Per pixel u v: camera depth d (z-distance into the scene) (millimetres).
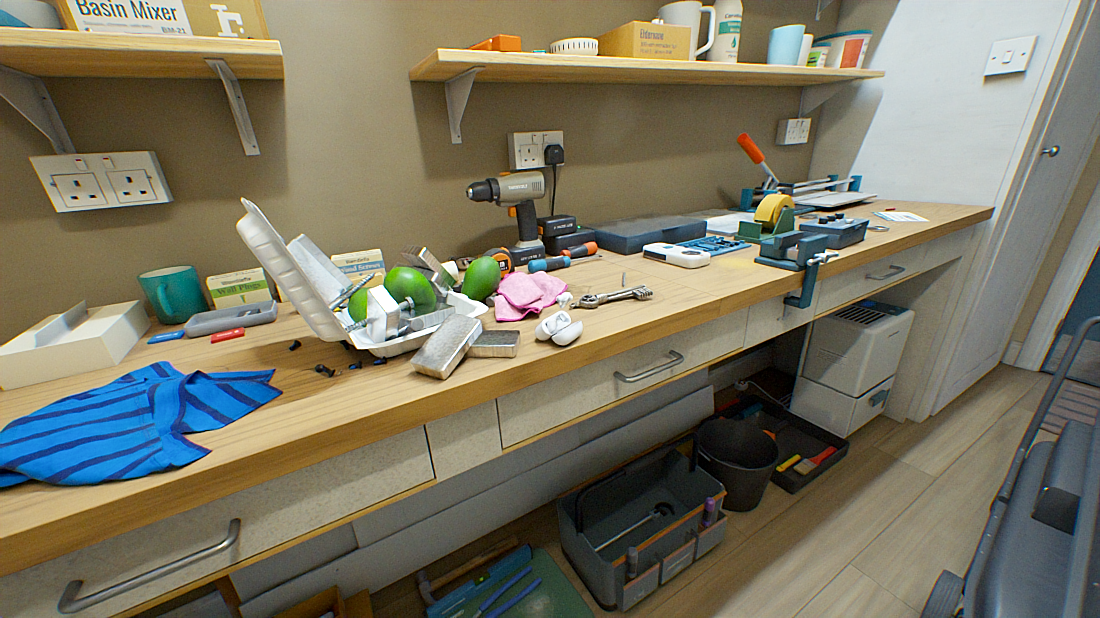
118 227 731
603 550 1178
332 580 1056
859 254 909
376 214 937
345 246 926
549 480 1351
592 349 586
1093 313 1705
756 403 1688
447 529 1195
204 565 438
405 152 927
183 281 729
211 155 763
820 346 1512
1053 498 882
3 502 359
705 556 1155
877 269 1050
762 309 835
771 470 1214
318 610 997
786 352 1967
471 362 543
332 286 591
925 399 1570
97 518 352
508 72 856
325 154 852
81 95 661
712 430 1405
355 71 833
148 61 585
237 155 782
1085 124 1432
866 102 1506
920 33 1340
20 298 698
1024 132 1202
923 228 1064
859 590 1046
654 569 1008
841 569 1098
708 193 1466
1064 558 832
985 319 1587
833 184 1462
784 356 1981
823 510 1270
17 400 523
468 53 728
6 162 644
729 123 1408
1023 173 1272
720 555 1155
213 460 393
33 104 616
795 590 1055
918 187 1438
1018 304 1758
